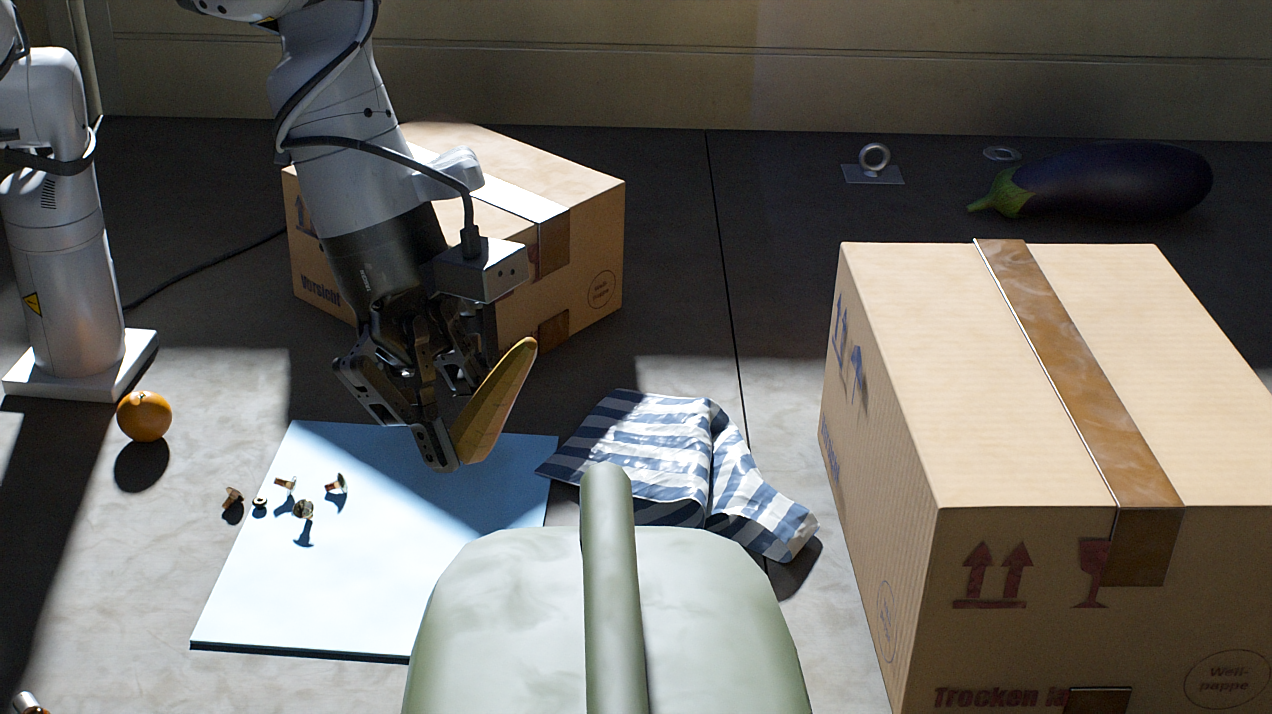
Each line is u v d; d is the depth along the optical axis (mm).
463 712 535
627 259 1742
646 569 608
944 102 2076
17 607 1190
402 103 2077
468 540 1272
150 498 1319
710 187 1924
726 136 2074
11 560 1240
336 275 894
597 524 557
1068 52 2036
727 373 1527
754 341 1585
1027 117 2088
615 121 2092
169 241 1753
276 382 1490
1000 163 2016
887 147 1951
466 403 954
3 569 1230
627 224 1824
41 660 1138
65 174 1338
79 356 1444
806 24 2014
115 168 1930
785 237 1803
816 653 1166
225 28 2017
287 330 1580
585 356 1549
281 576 1225
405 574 1231
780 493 1349
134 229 1778
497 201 1500
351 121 855
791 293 1680
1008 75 2054
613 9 2003
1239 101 2075
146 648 1152
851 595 1228
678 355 1556
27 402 1448
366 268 876
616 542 547
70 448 1382
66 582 1218
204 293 1646
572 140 2048
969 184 1953
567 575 604
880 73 2052
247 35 2023
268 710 1098
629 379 1512
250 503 1316
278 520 1289
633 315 1627
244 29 2018
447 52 2036
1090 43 2029
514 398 896
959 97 2072
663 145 2041
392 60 2042
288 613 1185
